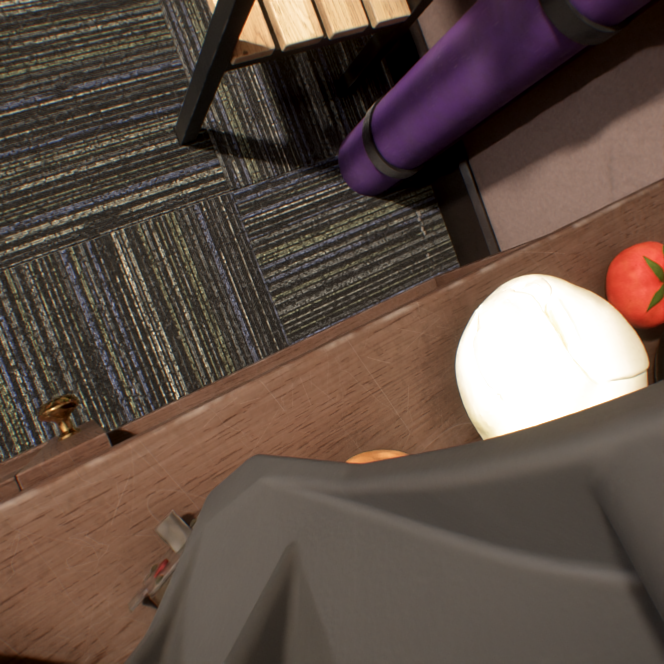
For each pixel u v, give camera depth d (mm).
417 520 53
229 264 925
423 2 791
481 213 1000
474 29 662
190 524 325
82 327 837
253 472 90
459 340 407
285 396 356
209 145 932
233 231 933
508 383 329
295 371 360
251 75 969
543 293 339
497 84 680
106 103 878
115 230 867
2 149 819
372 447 374
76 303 837
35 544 299
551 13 568
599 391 320
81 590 305
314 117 1005
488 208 993
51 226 834
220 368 904
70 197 847
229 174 939
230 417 342
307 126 999
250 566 72
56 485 305
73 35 869
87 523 309
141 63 903
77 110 862
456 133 797
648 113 703
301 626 57
